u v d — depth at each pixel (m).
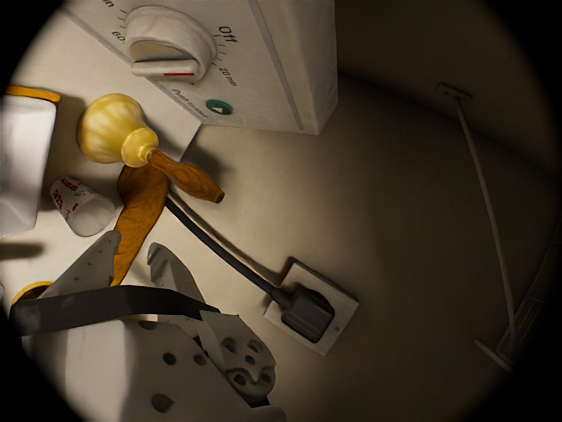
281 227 0.461
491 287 0.369
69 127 0.224
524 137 0.336
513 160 0.382
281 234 0.459
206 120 0.374
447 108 0.395
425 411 0.366
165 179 0.380
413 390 0.376
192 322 0.080
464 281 0.380
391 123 0.437
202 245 0.492
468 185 0.396
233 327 0.081
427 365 0.377
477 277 0.376
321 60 0.224
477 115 0.365
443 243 0.395
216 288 0.475
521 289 0.356
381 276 0.412
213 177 0.505
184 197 0.514
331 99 0.313
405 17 0.281
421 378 0.376
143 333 0.057
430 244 0.400
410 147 0.425
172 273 0.109
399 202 0.419
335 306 0.390
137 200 0.344
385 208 0.423
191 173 0.223
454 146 0.408
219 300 0.471
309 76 0.220
